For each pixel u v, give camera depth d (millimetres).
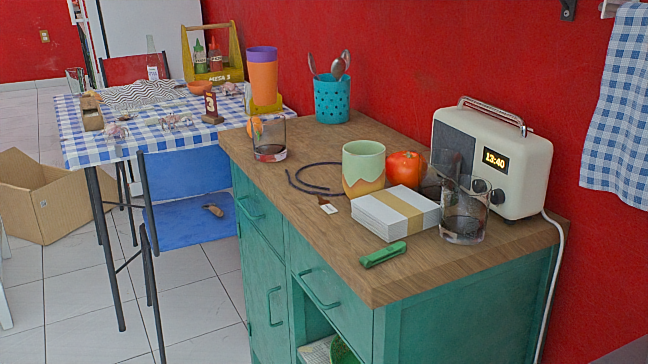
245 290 1642
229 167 1548
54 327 2007
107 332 1975
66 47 5258
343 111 1451
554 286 1003
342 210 1001
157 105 2080
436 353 937
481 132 943
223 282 2247
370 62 1446
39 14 5059
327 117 1450
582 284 954
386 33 1346
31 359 1856
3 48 5054
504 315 990
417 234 915
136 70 2658
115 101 2110
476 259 864
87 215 2717
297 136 1376
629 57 718
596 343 954
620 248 868
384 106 1429
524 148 867
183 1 2683
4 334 1977
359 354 935
